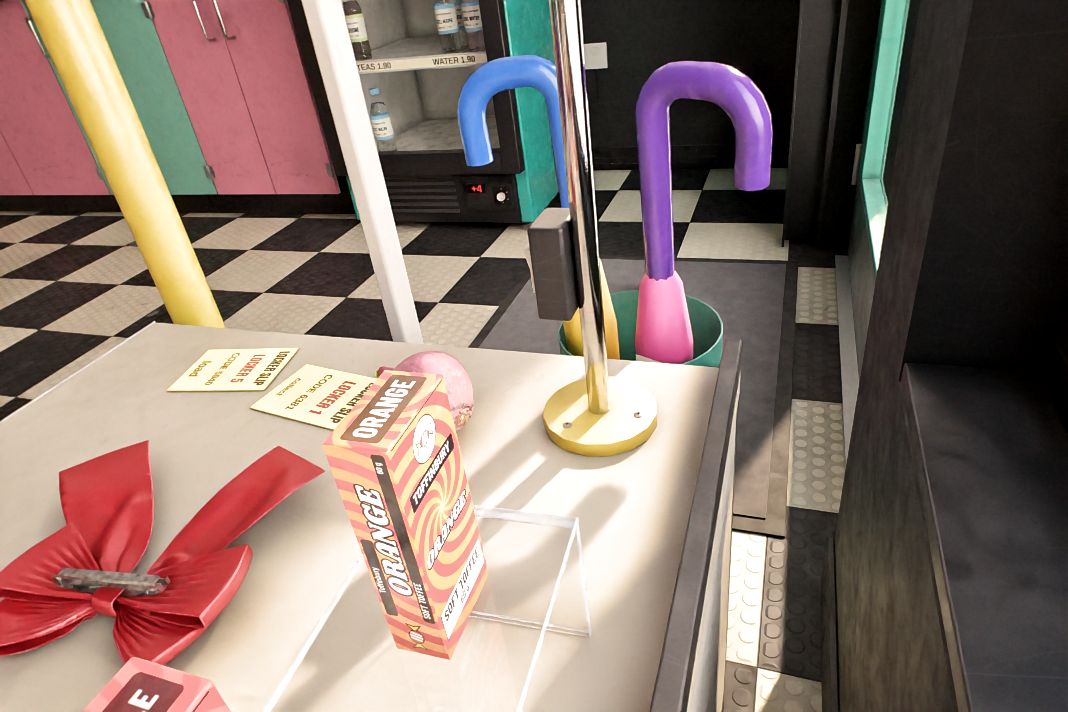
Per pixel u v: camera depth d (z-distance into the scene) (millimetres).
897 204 617
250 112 2436
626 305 818
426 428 242
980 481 415
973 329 498
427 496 247
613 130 2615
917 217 515
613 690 351
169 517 505
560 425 523
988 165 439
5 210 3270
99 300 2186
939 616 364
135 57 2468
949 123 434
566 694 352
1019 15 394
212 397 641
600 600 398
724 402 494
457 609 279
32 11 764
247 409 616
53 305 2196
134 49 2451
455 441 267
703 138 2523
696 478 474
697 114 2485
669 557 418
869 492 644
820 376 1388
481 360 640
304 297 2017
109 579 420
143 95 2549
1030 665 317
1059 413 459
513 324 1712
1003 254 465
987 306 487
